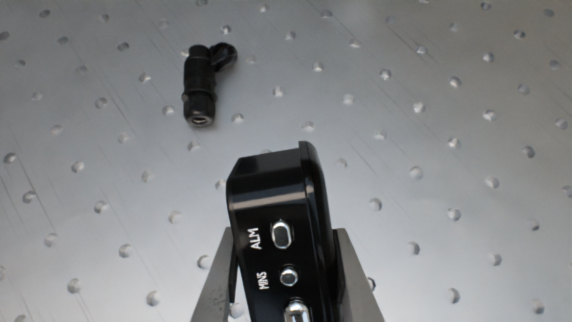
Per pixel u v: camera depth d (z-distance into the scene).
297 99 0.420
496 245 0.361
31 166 0.396
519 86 0.427
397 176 0.387
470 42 0.444
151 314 0.343
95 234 0.369
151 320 0.341
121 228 0.371
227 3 0.469
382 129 0.406
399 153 0.395
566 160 0.390
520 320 0.337
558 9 0.461
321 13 0.465
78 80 0.433
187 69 0.400
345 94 0.421
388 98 0.419
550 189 0.379
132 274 0.355
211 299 0.153
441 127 0.405
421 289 0.347
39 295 0.349
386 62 0.436
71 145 0.404
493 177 0.387
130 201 0.381
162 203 0.380
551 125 0.405
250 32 0.453
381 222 0.370
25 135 0.409
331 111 0.414
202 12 0.465
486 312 0.339
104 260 0.360
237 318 0.341
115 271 0.357
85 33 0.456
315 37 0.449
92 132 0.409
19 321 0.348
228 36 0.451
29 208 0.379
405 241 0.363
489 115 0.420
